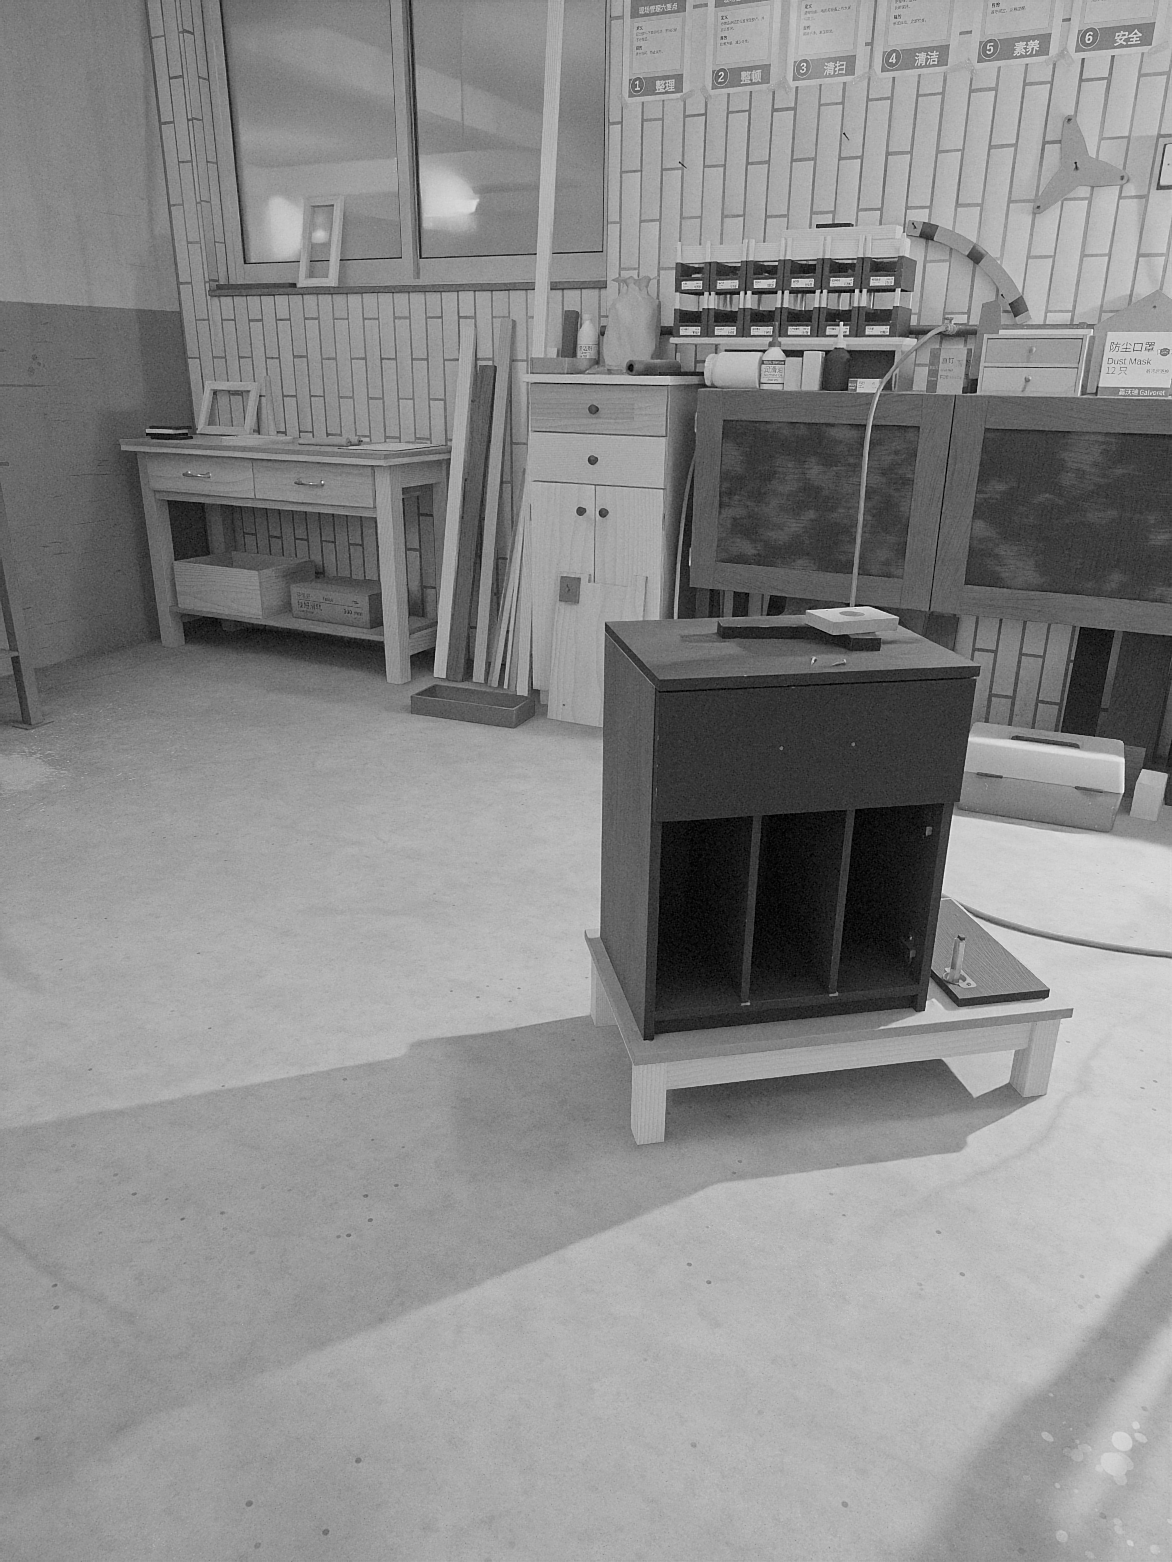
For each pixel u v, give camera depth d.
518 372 3.608
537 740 3.207
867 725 1.388
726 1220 1.415
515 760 3.044
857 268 2.796
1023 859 2.465
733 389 2.911
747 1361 1.215
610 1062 1.732
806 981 1.577
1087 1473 1.096
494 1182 1.476
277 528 4.276
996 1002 1.611
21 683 3.228
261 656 4.083
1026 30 2.705
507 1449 1.114
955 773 1.438
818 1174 1.497
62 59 3.574
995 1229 1.405
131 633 4.211
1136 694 3.014
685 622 1.599
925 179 2.906
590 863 2.421
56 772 2.918
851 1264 1.348
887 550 2.849
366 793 2.800
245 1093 1.650
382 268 3.834
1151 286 2.756
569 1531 1.036
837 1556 1.017
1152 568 2.587
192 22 3.799
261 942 2.078
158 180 3.974
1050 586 2.699
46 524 3.809
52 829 2.565
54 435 3.778
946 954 1.714
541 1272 1.331
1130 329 2.756
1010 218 2.847
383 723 3.342
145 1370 1.196
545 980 1.961
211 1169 1.494
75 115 3.647
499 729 3.299
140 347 4.027
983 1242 1.384
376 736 3.226
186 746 3.125
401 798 2.770
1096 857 2.479
